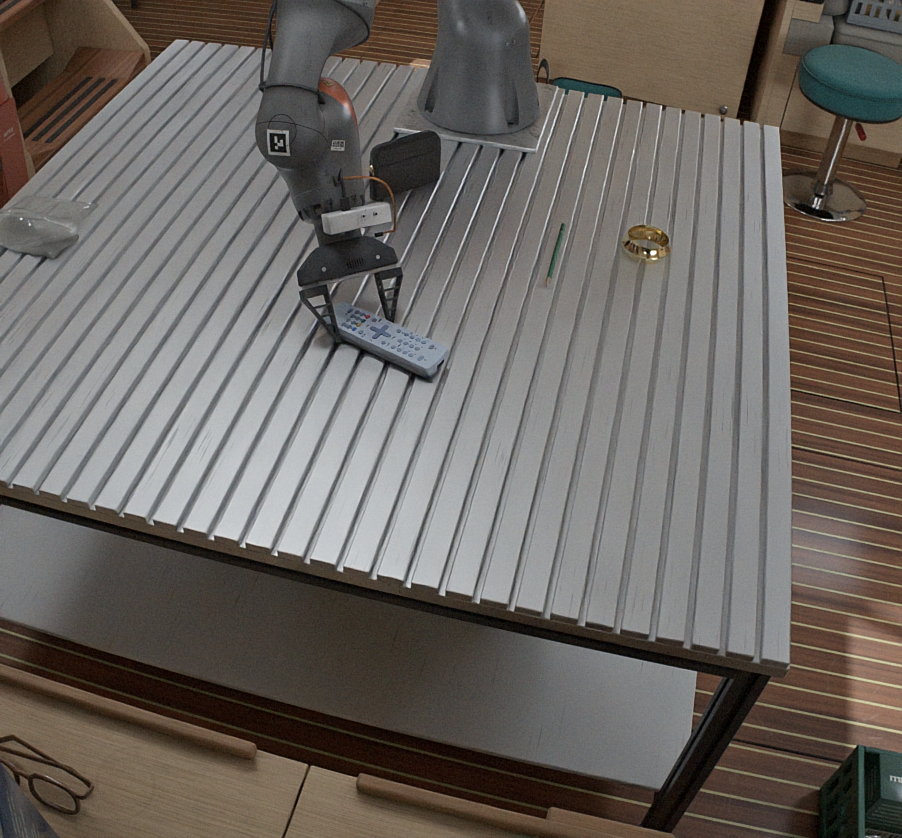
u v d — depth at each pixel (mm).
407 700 1512
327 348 1348
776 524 1153
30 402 1259
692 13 3108
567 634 1105
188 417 1249
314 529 1133
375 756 1682
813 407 2331
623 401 1294
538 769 1672
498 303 1446
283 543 1114
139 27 3771
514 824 820
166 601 1623
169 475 1181
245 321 1384
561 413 1274
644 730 1483
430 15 3885
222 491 1165
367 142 1746
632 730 1483
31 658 1786
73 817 821
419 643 1585
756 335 1399
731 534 1156
